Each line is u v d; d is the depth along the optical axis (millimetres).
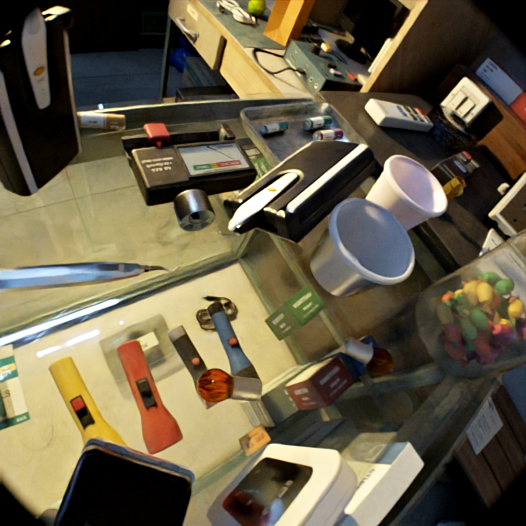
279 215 220
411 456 172
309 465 131
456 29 596
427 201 347
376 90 675
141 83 1748
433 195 340
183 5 857
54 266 193
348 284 253
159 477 139
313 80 681
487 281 277
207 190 276
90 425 339
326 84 657
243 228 232
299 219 225
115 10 1602
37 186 227
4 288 177
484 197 509
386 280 228
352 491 110
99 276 205
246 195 255
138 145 282
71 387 352
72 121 229
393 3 759
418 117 515
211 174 265
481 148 620
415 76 700
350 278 244
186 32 840
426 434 260
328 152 269
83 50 1711
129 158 264
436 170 454
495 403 903
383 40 831
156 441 351
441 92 647
